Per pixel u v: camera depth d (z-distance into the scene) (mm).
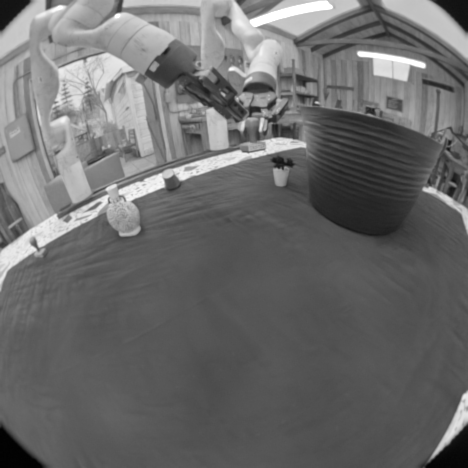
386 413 80
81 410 94
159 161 2705
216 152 829
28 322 176
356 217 305
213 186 548
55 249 359
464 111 897
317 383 140
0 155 717
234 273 282
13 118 677
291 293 243
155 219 427
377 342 159
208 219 407
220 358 179
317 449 75
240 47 1891
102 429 83
